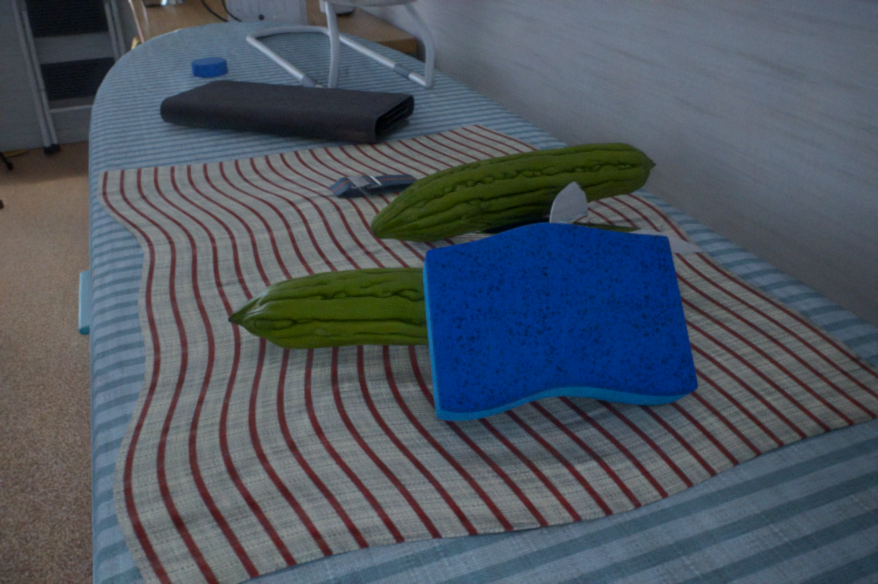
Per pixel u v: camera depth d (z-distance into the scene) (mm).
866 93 529
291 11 1230
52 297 2240
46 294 2256
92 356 374
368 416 321
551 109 940
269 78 821
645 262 313
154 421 319
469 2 1098
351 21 1420
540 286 307
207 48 960
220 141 640
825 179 576
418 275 342
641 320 305
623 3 765
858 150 544
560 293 306
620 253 314
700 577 247
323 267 438
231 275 431
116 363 360
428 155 597
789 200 613
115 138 654
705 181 703
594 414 319
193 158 605
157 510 275
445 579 249
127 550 262
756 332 370
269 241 469
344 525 268
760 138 630
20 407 1787
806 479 285
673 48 708
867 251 553
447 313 300
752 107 631
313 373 348
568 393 312
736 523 267
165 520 271
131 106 739
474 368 294
